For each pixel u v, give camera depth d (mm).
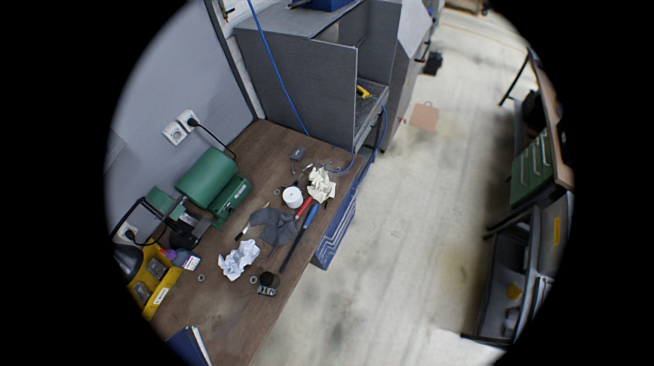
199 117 872
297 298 1521
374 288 1542
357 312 1461
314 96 976
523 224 1545
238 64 986
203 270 788
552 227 973
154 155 745
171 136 750
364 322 1425
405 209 1862
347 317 1446
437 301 1471
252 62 974
